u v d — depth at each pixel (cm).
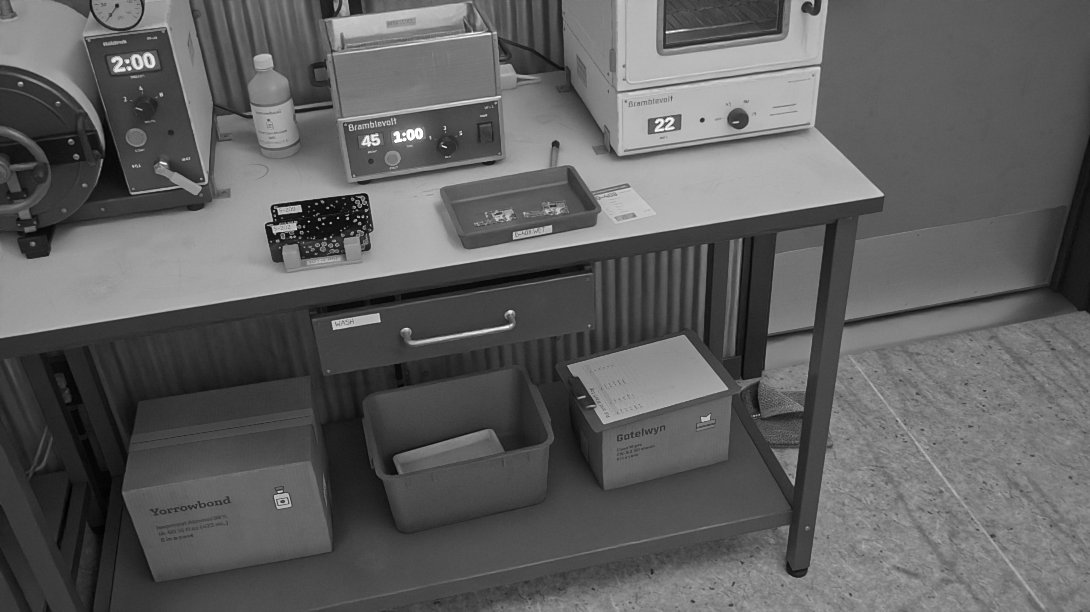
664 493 216.5
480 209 166.8
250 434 200.7
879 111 253.2
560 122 192.1
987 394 262.7
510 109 197.7
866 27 240.0
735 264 252.4
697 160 177.8
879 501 235.1
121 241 164.5
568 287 163.7
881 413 258.8
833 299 179.4
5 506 164.5
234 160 185.6
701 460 221.1
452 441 225.2
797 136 183.3
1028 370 269.5
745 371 269.8
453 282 161.0
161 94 159.1
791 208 163.5
